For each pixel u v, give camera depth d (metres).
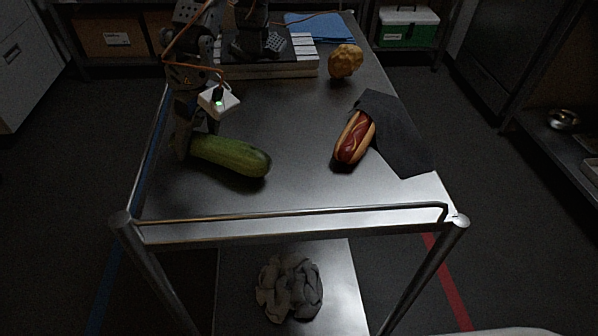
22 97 1.701
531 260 1.359
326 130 0.563
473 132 1.930
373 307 1.202
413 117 2.011
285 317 0.935
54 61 1.977
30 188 1.526
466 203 1.556
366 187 0.476
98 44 2.040
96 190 1.531
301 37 0.716
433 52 2.616
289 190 0.467
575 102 1.842
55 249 1.317
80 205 1.469
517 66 1.709
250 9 0.537
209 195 0.456
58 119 1.878
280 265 1.003
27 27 1.763
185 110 0.439
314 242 1.107
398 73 2.370
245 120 0.574
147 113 1.945
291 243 1.101
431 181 0.489
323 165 0.504
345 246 1.100
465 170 1.709
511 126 1.927
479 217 1.502
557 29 1.524
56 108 1.947
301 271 1.018
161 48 2.099
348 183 0.480
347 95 0.639
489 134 1.923
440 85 2.277
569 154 1.553
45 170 1.606
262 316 0.934
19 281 1.222
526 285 1.282
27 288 1.205
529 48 1.627
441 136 1.894
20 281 1.222
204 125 0.560
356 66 0.643
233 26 0.810
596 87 1.778
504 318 1.191
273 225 0.425
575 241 1.431
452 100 2.154
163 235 0.409
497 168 1.728
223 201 0.449
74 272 1.253
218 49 0.665
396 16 2.150
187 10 0.395
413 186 0.481
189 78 0.421
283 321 0.927
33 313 1.145
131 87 2.126
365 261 1.329
